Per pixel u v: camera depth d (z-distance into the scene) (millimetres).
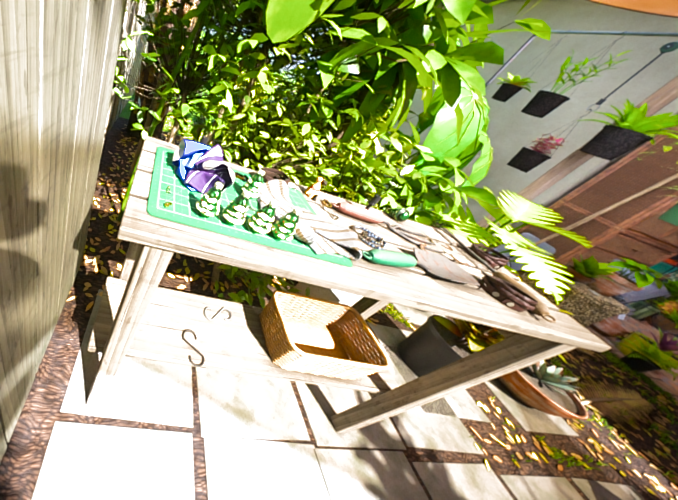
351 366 695
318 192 597
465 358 632
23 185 296
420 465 893
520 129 3095
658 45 2364
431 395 675
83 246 973
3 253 293
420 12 714
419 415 1046
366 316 921
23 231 335
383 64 840
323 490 749
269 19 553
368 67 925
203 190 439
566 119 2772
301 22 623
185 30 795
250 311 855
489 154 1313
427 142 1287
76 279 1024
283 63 860
